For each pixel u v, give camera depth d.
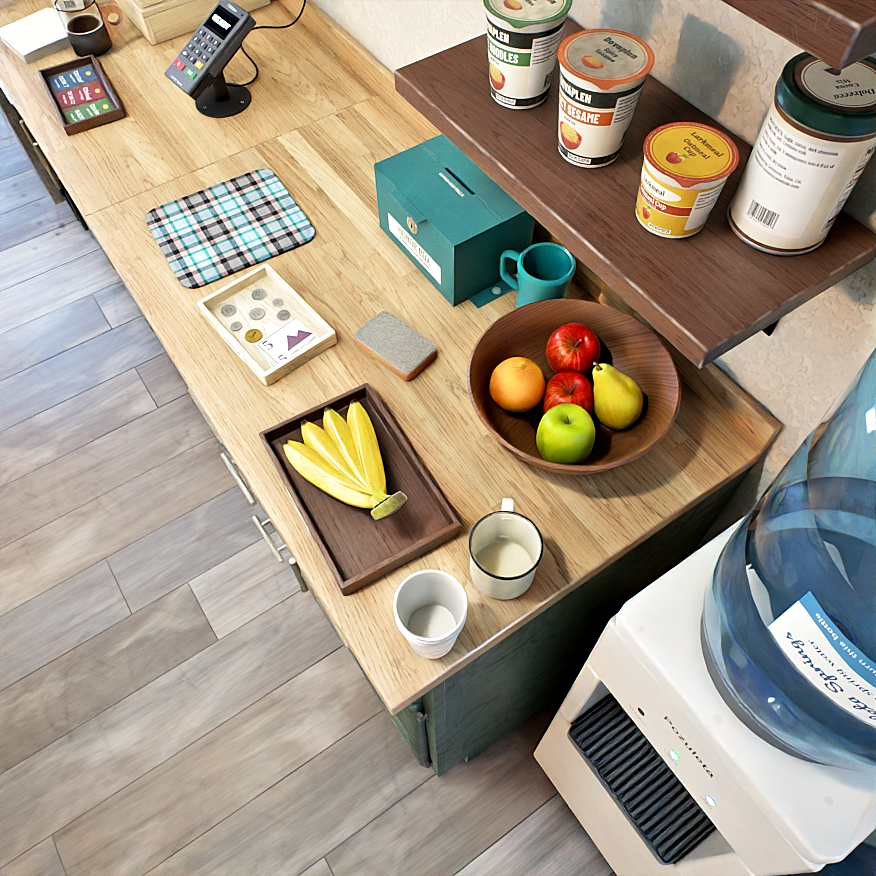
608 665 0.946
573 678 1.675
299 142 1.406
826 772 0.756
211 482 2.051
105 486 2.049
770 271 0.714
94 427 2.152
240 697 1.747
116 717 1.727
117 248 1.265
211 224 1.286
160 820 1.613
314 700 1.741
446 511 0.963
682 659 0.818
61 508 2.016
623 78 0.704
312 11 1.545
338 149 1.393
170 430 2.143
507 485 1.014
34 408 2.190
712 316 0.685
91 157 1.392
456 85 0.877
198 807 1.626
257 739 1.697
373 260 1.241
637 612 0.847
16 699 1.752
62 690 1.762
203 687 1.760
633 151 0.809
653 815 1.181
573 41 0.737
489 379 1.047
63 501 2.027
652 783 1.205
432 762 1.475
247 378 1.116
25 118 1.458
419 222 1.102
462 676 0.969
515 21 0.757
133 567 1.922
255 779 1.653
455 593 0.844
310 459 0.979
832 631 0.547
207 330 1.167
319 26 1.552
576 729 1.230
